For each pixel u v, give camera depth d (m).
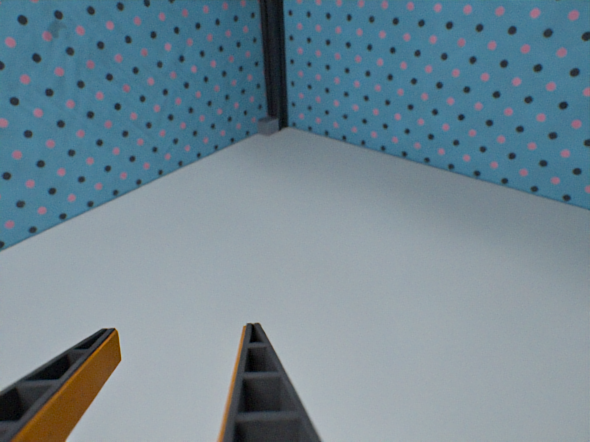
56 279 0.607
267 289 0.573
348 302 0.547
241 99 0.965
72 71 0.660
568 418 0.406
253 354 0.118
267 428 0.086
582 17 0.596
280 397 0.103
